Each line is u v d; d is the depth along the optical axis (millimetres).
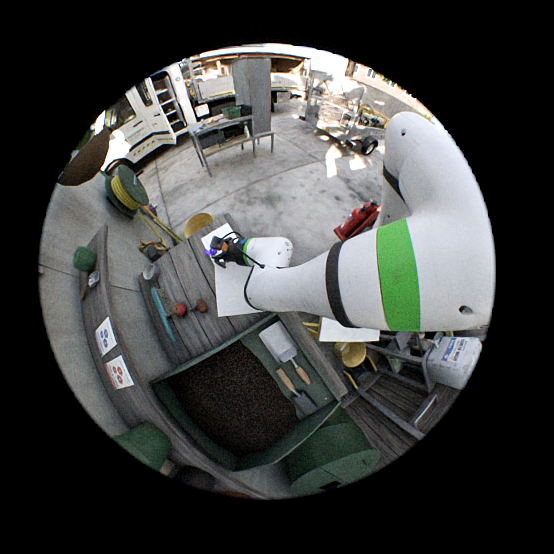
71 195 204
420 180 69
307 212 1707
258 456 287
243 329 571
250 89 865
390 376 932
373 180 1953
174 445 134
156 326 565
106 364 176
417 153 60
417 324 76
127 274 561
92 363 170
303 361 528
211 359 461
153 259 885
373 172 2029
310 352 543
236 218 1687
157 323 569
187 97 1249
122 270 531
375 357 1247
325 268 156
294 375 512
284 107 3044
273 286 276
